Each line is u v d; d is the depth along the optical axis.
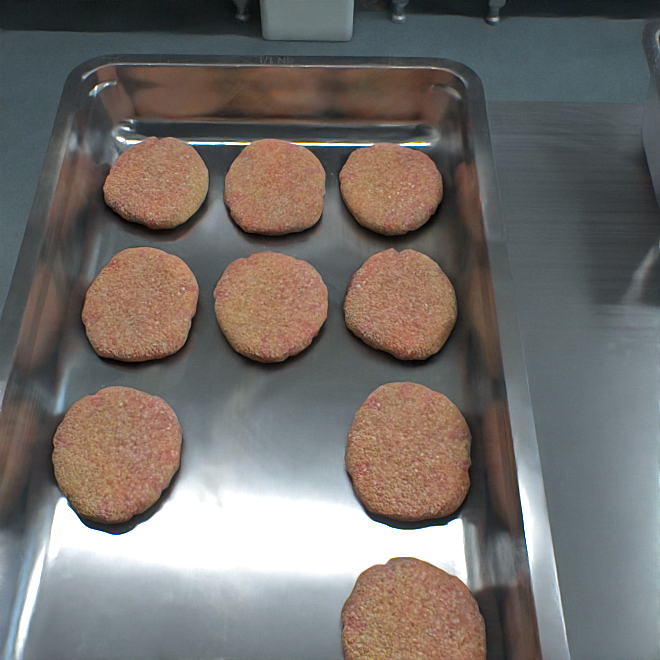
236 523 0.520
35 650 0.476
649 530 0.525
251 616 0.488
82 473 0.518
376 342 0.580
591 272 0.638
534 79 2.080
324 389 0.573
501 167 0.699
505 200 0.678
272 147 0.677
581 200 0.679
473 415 0.551
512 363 0.515
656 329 0.609
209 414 0.562
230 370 0.581
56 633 0.482
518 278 0.634
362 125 0.703
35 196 0.587
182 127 0.703
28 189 1.855
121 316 0.586
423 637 0.467
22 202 1.833
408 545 0.513
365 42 2.153
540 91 2.056
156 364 0.583
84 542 0.512
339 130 0.704
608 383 0.584
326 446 0.550
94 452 0.526
